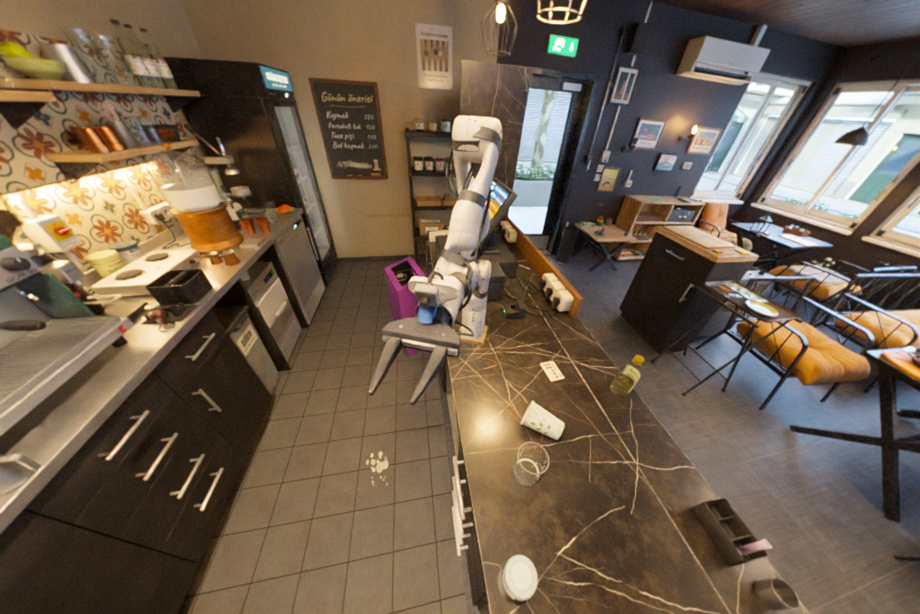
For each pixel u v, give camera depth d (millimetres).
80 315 907
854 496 1525
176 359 1059
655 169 3453
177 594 966
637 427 822
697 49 2593
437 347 411
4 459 575
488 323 1184
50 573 646
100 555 752
